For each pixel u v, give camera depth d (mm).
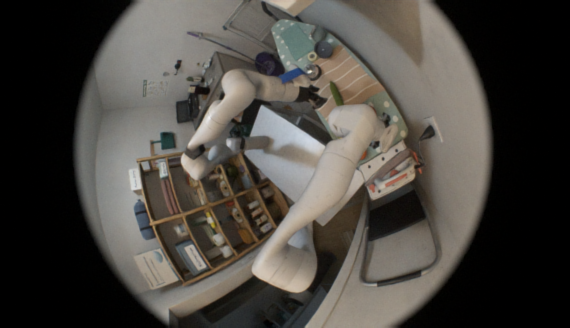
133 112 1021
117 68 452
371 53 392
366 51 425
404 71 245
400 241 376
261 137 999
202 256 823
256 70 1782
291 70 341
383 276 260
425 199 465
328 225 1629
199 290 479
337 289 325
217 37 1115
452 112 110
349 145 210
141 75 811
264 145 1018
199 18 746
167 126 1447
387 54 274
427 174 418
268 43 1576
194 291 468
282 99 370
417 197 473
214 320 540
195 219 1166
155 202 952
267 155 1068
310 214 192
